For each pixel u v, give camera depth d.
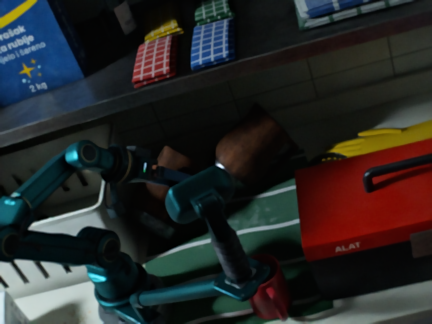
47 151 1.563
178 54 1.206
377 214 1.055
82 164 1.032
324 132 1.553
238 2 1.311
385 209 1.058
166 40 1.227
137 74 1.152
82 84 1.242
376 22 1.064
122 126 1.629
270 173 1.473
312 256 1.065
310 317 1.135
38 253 0.994
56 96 1.239
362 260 1.070
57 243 1.028
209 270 1.310
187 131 1.640
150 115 1.609
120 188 1.424
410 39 1.479
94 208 1.271
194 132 1.627
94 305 1.336
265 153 1.398
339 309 1.127
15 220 0.956
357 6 1.096
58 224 1.292
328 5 1.093
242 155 1.385
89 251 1.086
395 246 1.047
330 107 1.574
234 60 1.115
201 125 1.629
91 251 1.088
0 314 1.223
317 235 1.063
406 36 1.475
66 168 1.054
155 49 1.207
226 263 0.791
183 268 1.339
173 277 1.328
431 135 1.388
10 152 1.677
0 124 1.226
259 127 1.392
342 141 1.503
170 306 1.249
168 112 1.604
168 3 1.376
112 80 1.211
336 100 1.561
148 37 1.276
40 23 1.183
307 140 1.550
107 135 1.542
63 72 1.250
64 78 1.258
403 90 1.543
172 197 0.770
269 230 1.347
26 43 1.205
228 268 0.798
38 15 1.174
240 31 1.199
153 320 1.128
